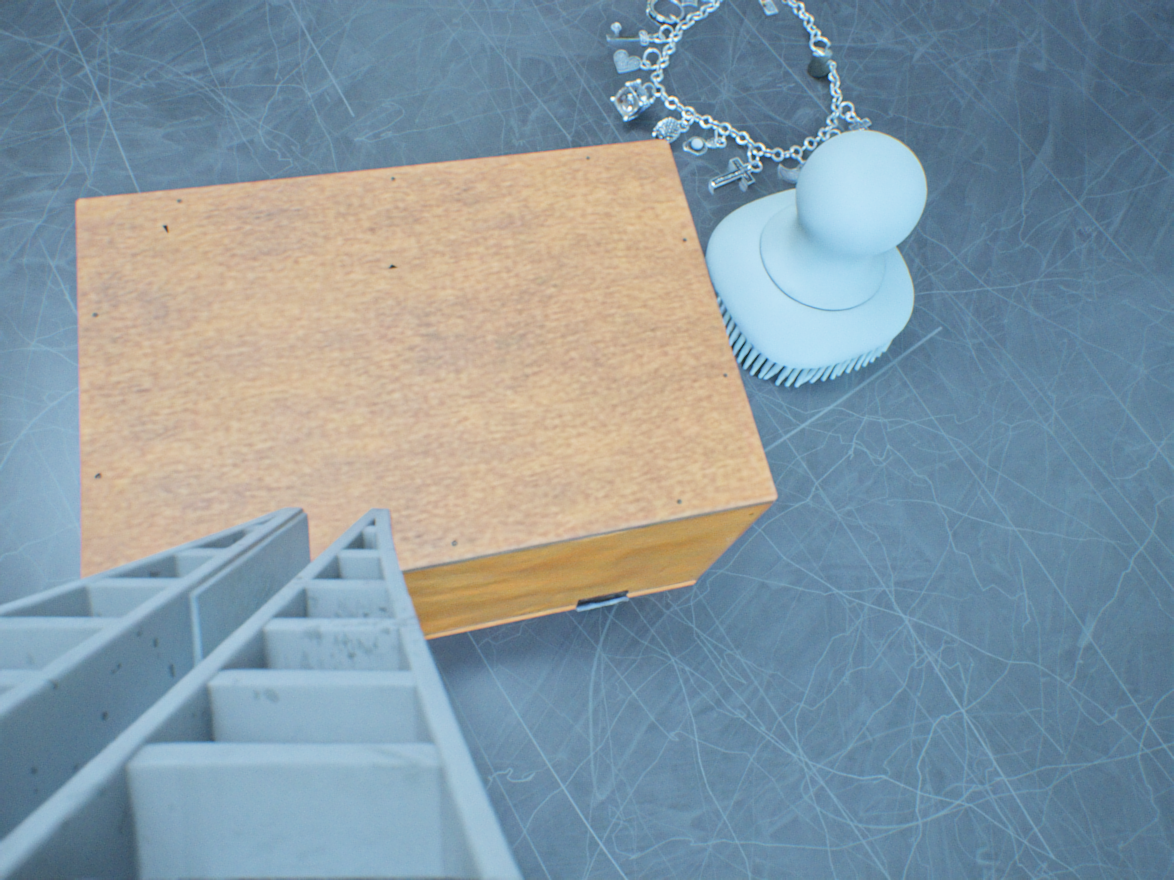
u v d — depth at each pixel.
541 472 0.224
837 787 0.312
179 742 0.085
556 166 0.261
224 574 0.131
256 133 0.393
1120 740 0.330
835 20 0.460
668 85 0.431
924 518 0.356
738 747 0.314
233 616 0.135
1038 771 0.322
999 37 0.468
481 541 0.215
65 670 0.093
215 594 0.128
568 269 0.248
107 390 0.220
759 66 0.442
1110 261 0.418
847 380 0.377
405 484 0.219
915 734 0.322
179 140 0.387
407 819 0.077
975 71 0.456
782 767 0.313
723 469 0.229
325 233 0.244
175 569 0.138
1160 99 0.462
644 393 0.236
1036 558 0.355
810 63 0.443
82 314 0.227
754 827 0.304
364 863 0.078
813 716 0.321
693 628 0.329
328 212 0.247
